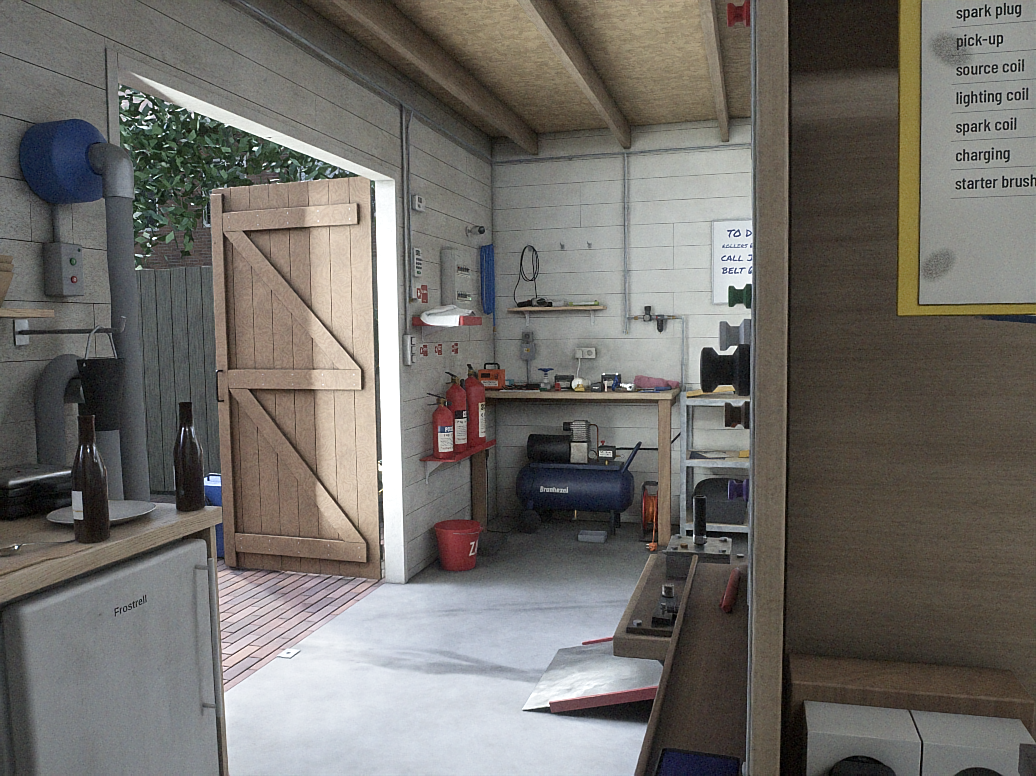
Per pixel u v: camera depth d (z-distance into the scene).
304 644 3.304
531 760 2.381
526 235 5.388
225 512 4.351
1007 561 0.550
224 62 2.662
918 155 0.344
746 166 4.972
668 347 5.188
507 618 3.586
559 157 5.239
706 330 5.115
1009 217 0.336
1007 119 0.333
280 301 4.175
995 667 0.557
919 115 0.343
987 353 0.544
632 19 3.359
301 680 2.956
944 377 0.553
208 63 2.582
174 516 1.632
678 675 0.616
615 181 5.200
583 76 3.714
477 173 5.142
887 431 0.565
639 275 5.204
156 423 6.443
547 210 5.336
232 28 2.700
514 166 5.375
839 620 0.584
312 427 4.175
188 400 6.343
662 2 3.182
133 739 1.497
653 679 2.663
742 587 0.825
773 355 0.316
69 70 2.046
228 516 4.347
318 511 4.203
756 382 0.319
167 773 1.586
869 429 0.569
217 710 1.680
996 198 0.337
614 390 4.880
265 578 4.217
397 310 3.992
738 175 4.989
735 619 0.733
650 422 5.257
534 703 2.724
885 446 0.567
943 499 0.559
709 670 0.624
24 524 1.569
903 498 0.566
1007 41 0.331
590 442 5.146
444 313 4.169
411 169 4.149
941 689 0.514
